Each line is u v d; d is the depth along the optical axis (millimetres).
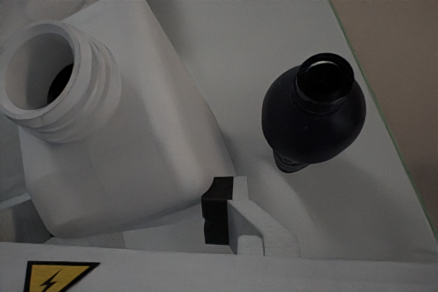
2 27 108
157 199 78
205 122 141
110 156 76
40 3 109
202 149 99
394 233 186
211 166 104
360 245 189
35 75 80
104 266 52
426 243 180
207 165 96
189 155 78
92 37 77
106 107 73
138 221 99
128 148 76
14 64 74
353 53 218
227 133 229
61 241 245
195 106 126
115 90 74
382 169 195
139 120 76
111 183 78
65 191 80
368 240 188
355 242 190
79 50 65
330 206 199
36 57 78
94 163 77
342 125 134
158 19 270
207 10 258
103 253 57
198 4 262
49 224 83
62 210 81
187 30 259
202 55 249
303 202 204
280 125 144
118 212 80
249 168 219
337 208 197
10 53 72
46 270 52
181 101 93
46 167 81
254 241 66
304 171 208
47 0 110
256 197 213
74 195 80
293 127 139
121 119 78
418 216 184
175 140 75
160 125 75
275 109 146
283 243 65
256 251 63
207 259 53
